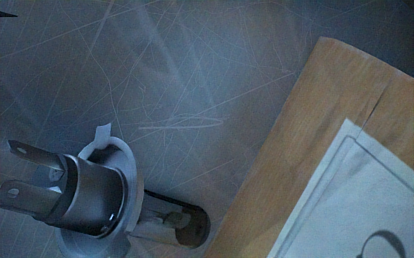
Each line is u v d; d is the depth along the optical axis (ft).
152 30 0.544
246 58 0.594
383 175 0.452
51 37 0.513
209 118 0.612
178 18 0.548
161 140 0.604
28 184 0.441
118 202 0.508
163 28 0.547
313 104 0.567
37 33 0.507
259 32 0.585
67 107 0.550
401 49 0.661
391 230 0.421
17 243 0.601
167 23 0.546
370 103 0.497
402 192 0.426
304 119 0.573
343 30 0.620
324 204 0.503
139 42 0.545
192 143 0.620
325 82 0.563
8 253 0.602
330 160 0.516
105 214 0.499
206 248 0.698
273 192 0.585
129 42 0.542
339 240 0.469
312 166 0.536
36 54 0.515
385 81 0.490
